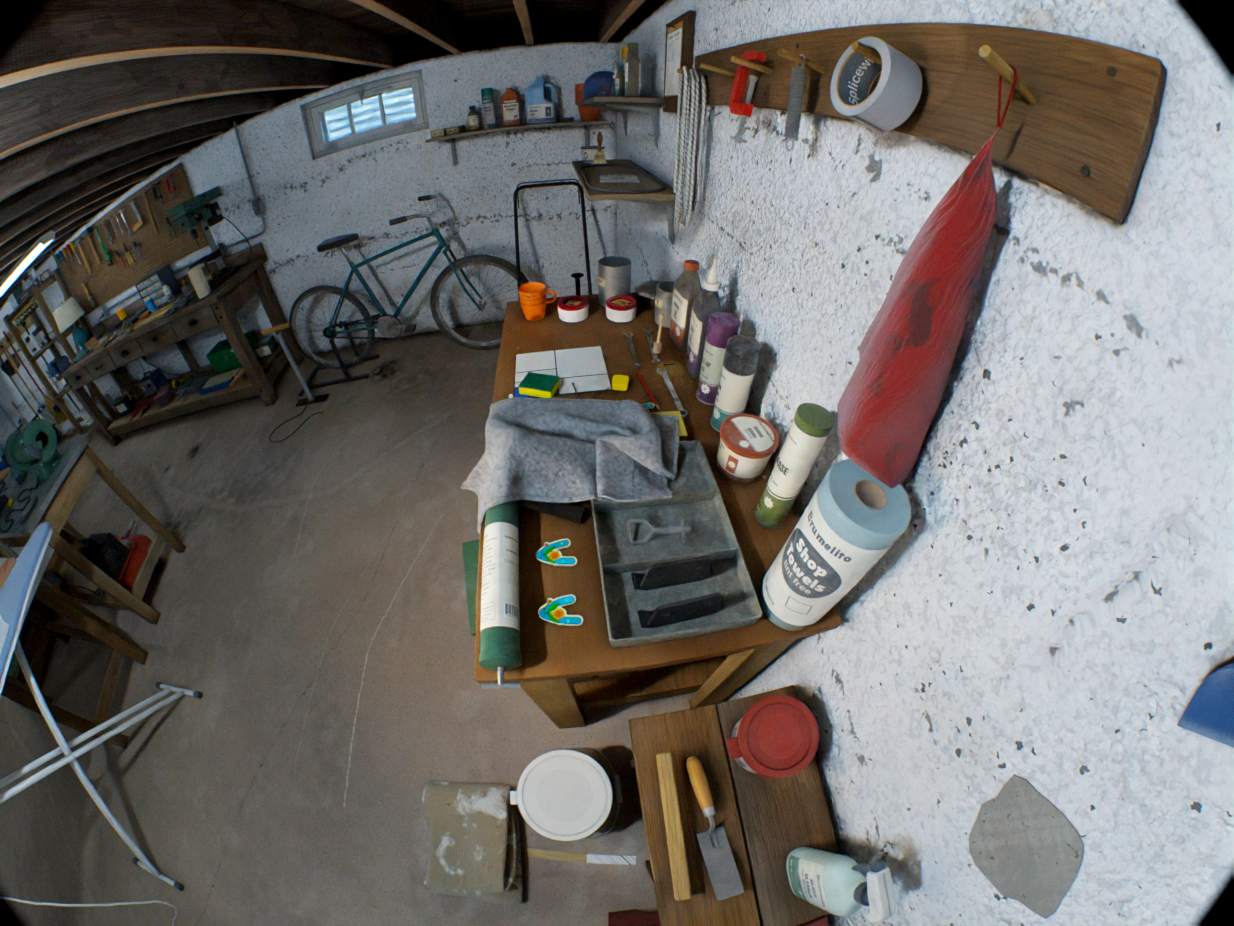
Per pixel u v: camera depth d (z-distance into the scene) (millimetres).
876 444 387
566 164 2081
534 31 1482
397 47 1385
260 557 1538
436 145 1845
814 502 433
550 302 1140
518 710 1210
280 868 722
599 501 687
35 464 675
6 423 1676
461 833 897
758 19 459
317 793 938
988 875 207
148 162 1031
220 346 2229
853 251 469
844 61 269
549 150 1997
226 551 1543
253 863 702
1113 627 163
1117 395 162
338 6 706
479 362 2503
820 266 557
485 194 2145
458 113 1730
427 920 719
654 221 1501
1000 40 127
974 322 303
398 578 1518
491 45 1508
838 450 593
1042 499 251
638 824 972
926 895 287
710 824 527
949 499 374
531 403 892
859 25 265
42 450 675
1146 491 142
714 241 962
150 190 1312
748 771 615
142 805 668
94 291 1553
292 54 688
